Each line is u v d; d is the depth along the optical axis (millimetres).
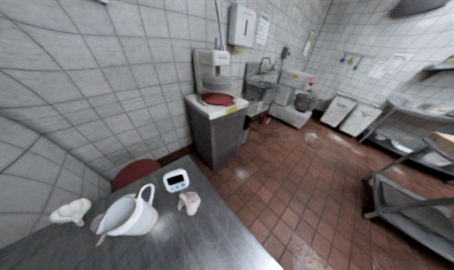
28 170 371
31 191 351
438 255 756
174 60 755
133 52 579
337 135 2134
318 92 2595
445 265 721
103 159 761
